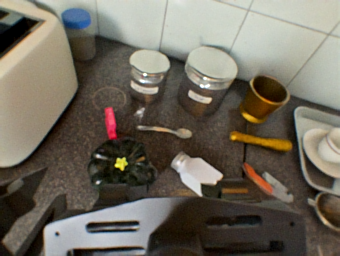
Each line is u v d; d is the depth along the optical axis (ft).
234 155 1.771
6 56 1.155
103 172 1.350
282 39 1.910
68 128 1.680
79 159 1.555
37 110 1.387
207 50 1.789
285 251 0.424
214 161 1.713
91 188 1.456
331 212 1.600
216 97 1.758
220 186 0.566
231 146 1.816
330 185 1.745
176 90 2.079
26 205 0.514
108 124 1.510
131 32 2.247
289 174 1.749
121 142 1.484
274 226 0.425
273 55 2.040
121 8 2.079
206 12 1.907
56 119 1.639
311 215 1.583
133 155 1.451
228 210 0.427
